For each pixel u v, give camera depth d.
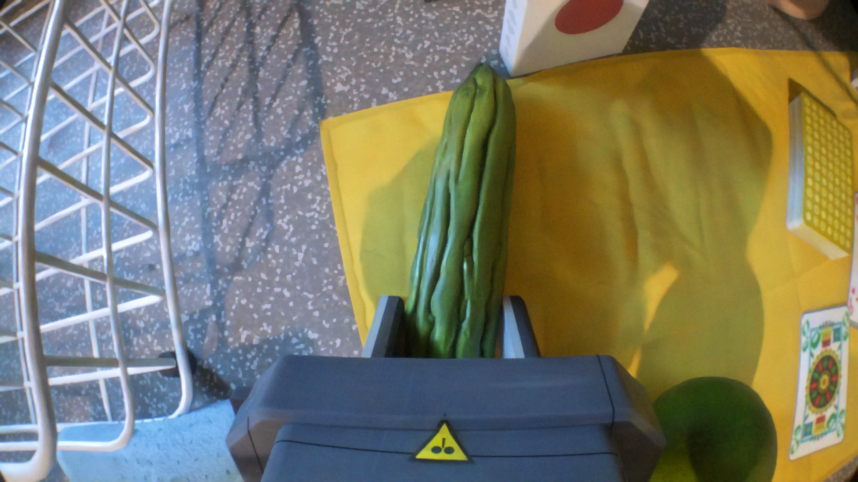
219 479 0.164
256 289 0.214
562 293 0.208
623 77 0.227
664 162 0.218
